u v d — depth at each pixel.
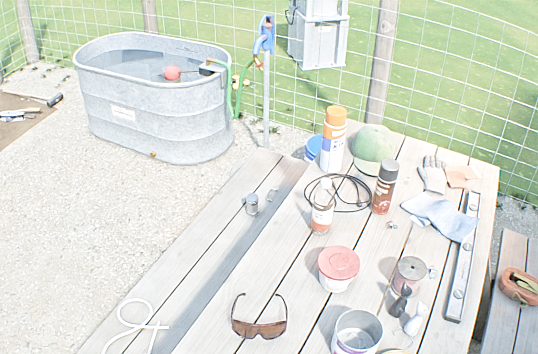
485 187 1.573
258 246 1.381
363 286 1.253
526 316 1.443
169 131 2.740
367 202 1.523
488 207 1.488
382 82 2.605
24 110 3.407
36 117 3.430
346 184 1.597
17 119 3.416
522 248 1.718
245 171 2.149
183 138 2.761
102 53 3.222
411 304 1.195
